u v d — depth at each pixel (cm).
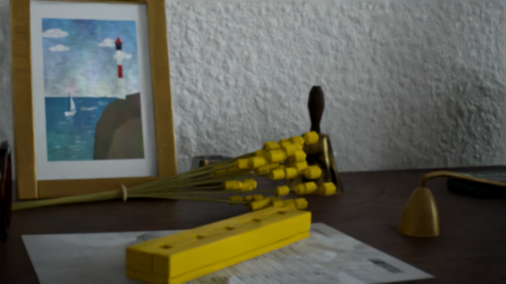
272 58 94.4
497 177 82.1
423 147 100.7
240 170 71.6
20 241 58.2
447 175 64.7
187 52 91.4
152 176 76.6
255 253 55.3
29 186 71.9
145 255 48.7
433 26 100.6
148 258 48.6
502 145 104.3
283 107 95.0
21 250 55.7
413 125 100.2
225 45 92.7
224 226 56.0
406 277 50.9
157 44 79.8
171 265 47.8
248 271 52.0
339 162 97.3
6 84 85.7
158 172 77.3
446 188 84.2
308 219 61.1
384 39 98.6
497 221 67.9
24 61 74.3
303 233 60.7
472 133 102.8
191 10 91.4
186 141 91.7
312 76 96.0
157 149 77.6
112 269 51.6
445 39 101.2
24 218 65.8
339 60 96.9
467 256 56.3
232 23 92.9
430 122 100.9
